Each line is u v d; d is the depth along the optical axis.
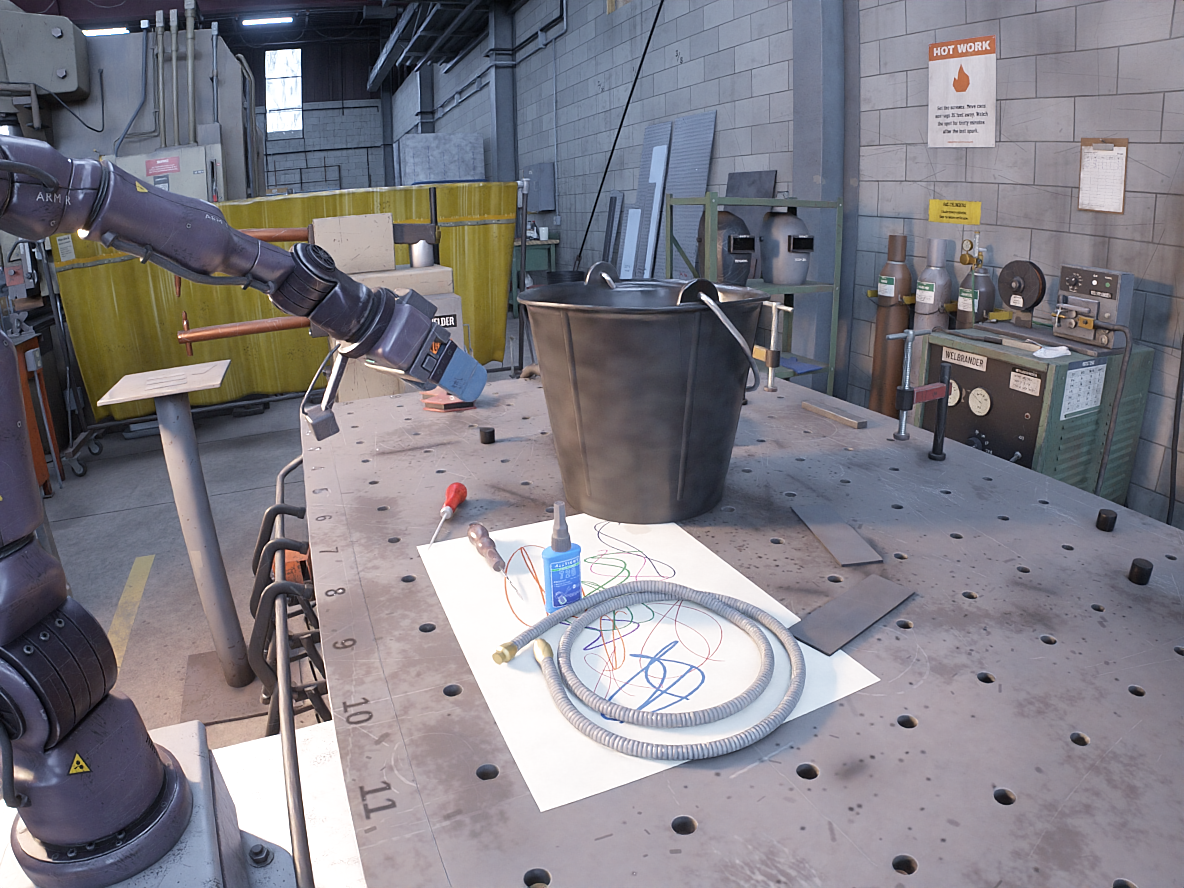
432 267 2.233
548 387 0.824
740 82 4.532
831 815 0.403
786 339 3.461
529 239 7.938
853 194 3.782
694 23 4.873
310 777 0.672
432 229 2.251
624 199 6.424
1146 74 2.112
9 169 0.285
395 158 10.756
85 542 2.578
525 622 0.633
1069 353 2.119
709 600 0.639
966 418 2.356
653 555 0.755
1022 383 2.110
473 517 0.856
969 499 0.871
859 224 3.805
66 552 2.479
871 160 3.616
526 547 0.777
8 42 2.981
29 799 0.321
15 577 0.311
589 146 6.942
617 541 0.789
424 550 0.771
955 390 2.374
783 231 2.959
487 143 10.250
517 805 0.423
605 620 0.635
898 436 0.963
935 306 3.202
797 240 2.928
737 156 4.737
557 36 7.171
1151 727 0.432
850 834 0.386
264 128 17.463
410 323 0.585
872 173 3.630
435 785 0.437
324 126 18.182
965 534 0.775
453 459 1.056
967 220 3.115
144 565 2.416
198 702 1.670
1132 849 0.335
